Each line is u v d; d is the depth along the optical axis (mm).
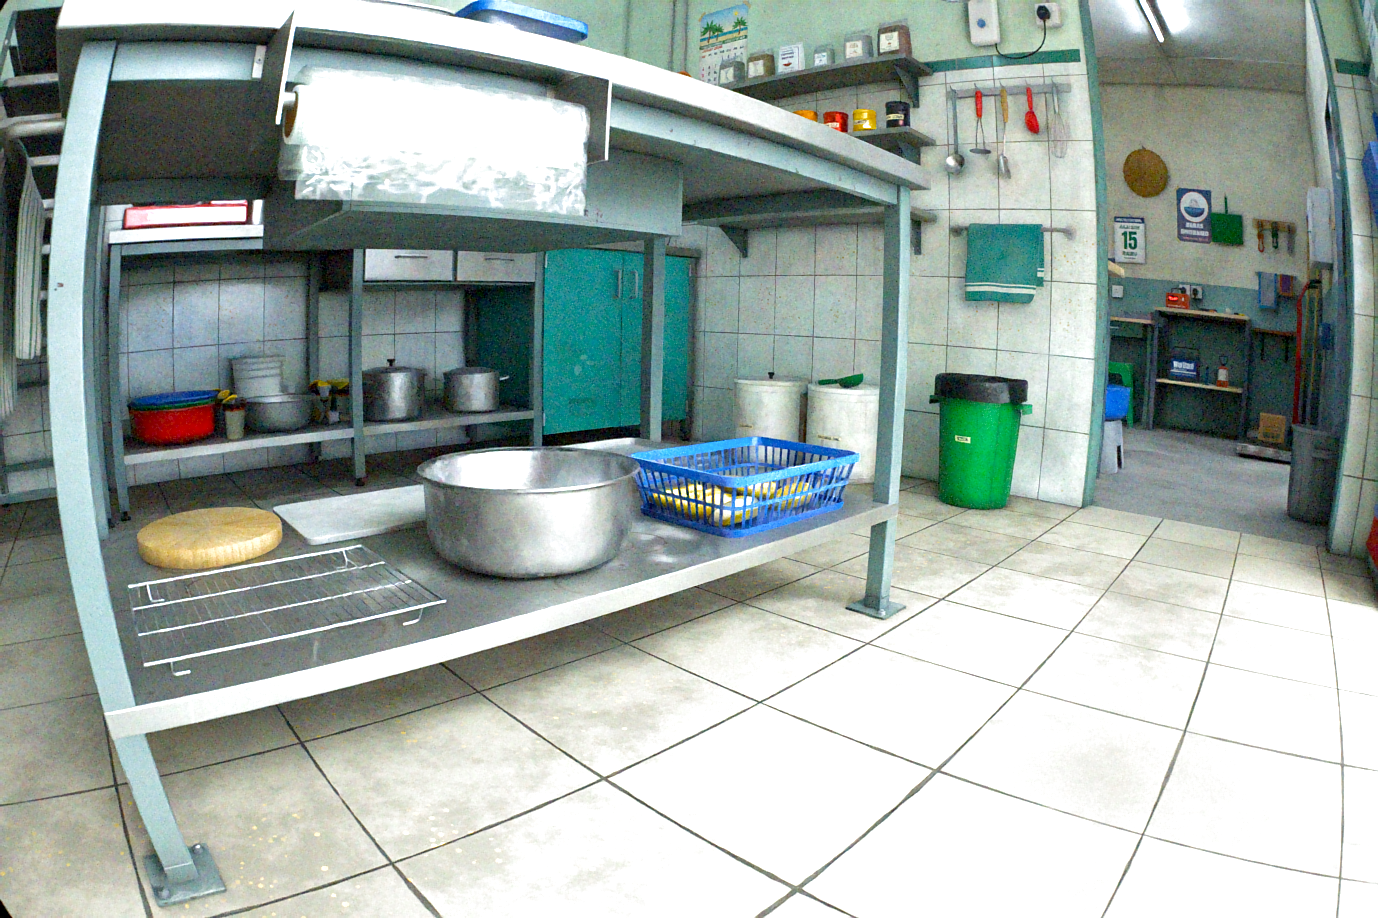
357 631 746
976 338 2542
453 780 835
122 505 1751
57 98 1398
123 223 1670
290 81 547
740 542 1149
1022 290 2317
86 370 887
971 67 2368
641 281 3179
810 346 3047
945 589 1578
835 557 1808
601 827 771
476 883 650
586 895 652
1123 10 3401
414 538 1101
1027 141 2282
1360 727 771
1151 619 1342
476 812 775
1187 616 1339
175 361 2279
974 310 2532
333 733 900
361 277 2281
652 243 1768
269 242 1091
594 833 759
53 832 508
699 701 1089
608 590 926
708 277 3384
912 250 2671
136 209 1689
